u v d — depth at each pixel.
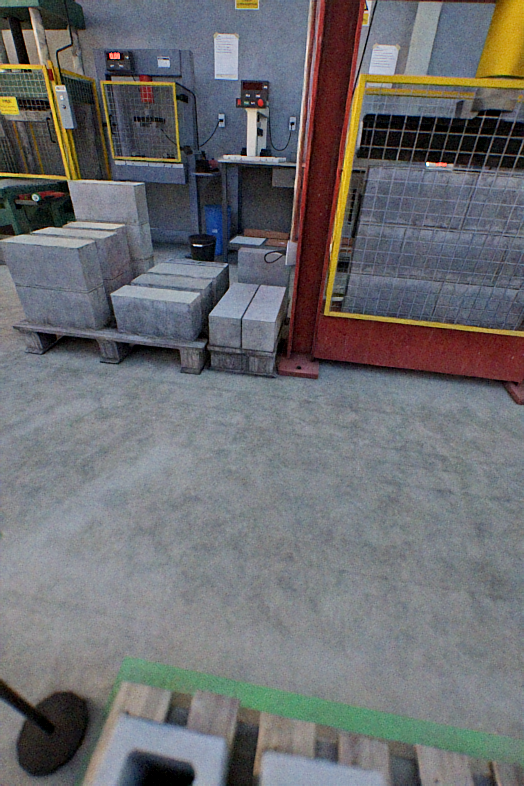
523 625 0.836
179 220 3.823
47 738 0.624
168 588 0.873
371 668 0.753
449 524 1.064
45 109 3.105
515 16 1.033
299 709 0.691
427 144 1.249
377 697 0.712
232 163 2.824
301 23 2.800
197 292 1.739
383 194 1.354
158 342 1.652
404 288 1.539
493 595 0.892
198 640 0.782
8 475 1.140
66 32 3.064
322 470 1.225
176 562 0.929
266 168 3.416
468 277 1.471
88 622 0.801
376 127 1.288
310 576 0.914
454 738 0.663
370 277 1.537
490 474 1.244
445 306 1.488
